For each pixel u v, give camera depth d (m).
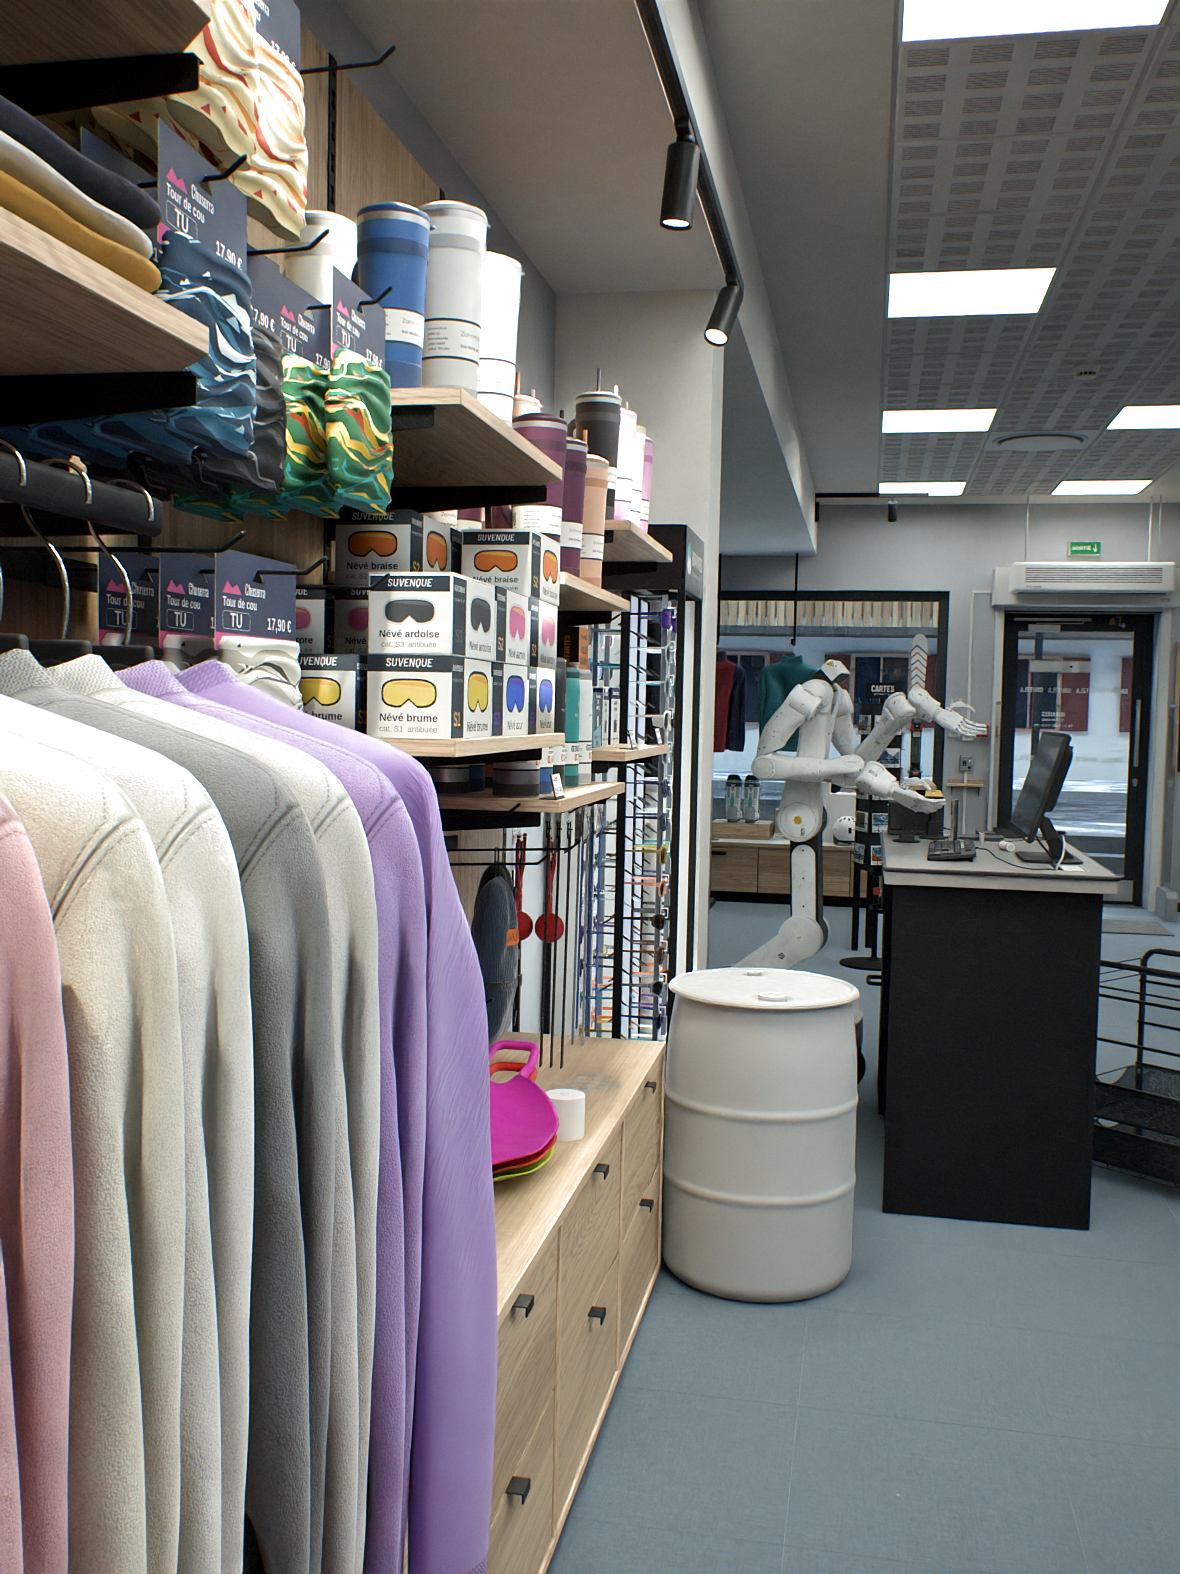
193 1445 0.689
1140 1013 4.651
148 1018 0.632
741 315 4.471
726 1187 3.411
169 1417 0.653
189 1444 0.689
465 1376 0.994
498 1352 1.959
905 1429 2.849
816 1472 2.681
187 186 1.173
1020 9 3.213
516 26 2.526
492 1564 1.963
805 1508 2.559
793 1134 3.385
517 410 2.939
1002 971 3.977
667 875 3.883
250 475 1.427
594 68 2.686
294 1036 0.785
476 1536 1.003
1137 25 3.274
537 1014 4.223
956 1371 3.105
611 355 4.143
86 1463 0.613
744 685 10.768
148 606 1.444
